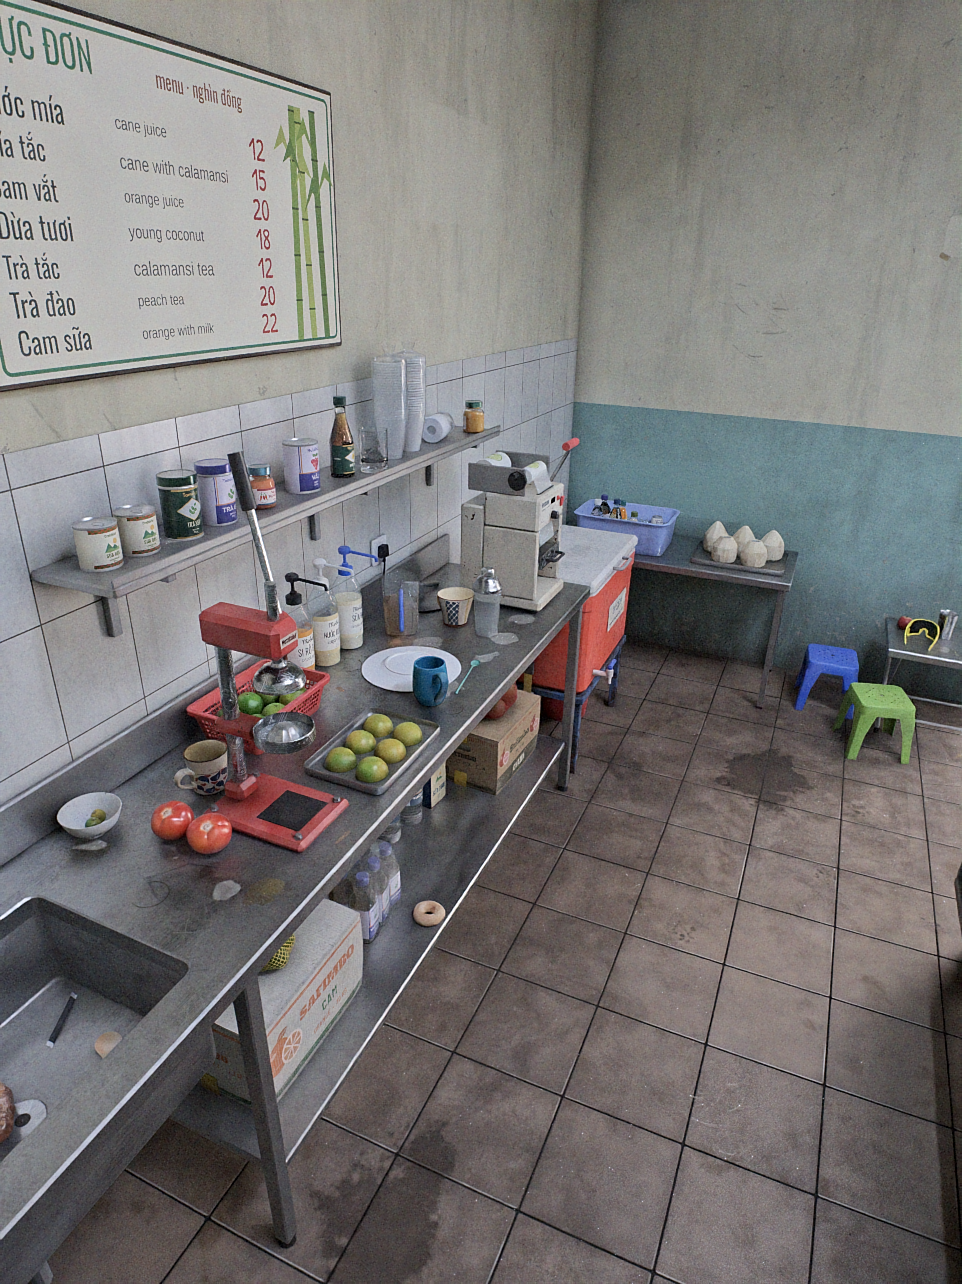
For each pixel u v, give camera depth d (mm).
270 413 1904
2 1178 925
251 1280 1557
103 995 1410
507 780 2760
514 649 2298
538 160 3073
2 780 1412
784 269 3435
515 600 2534
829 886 2638
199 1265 1578
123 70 1340
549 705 3580
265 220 1738
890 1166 1783
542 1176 1763
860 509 3680
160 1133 1832
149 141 1420
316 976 1729
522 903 2551
